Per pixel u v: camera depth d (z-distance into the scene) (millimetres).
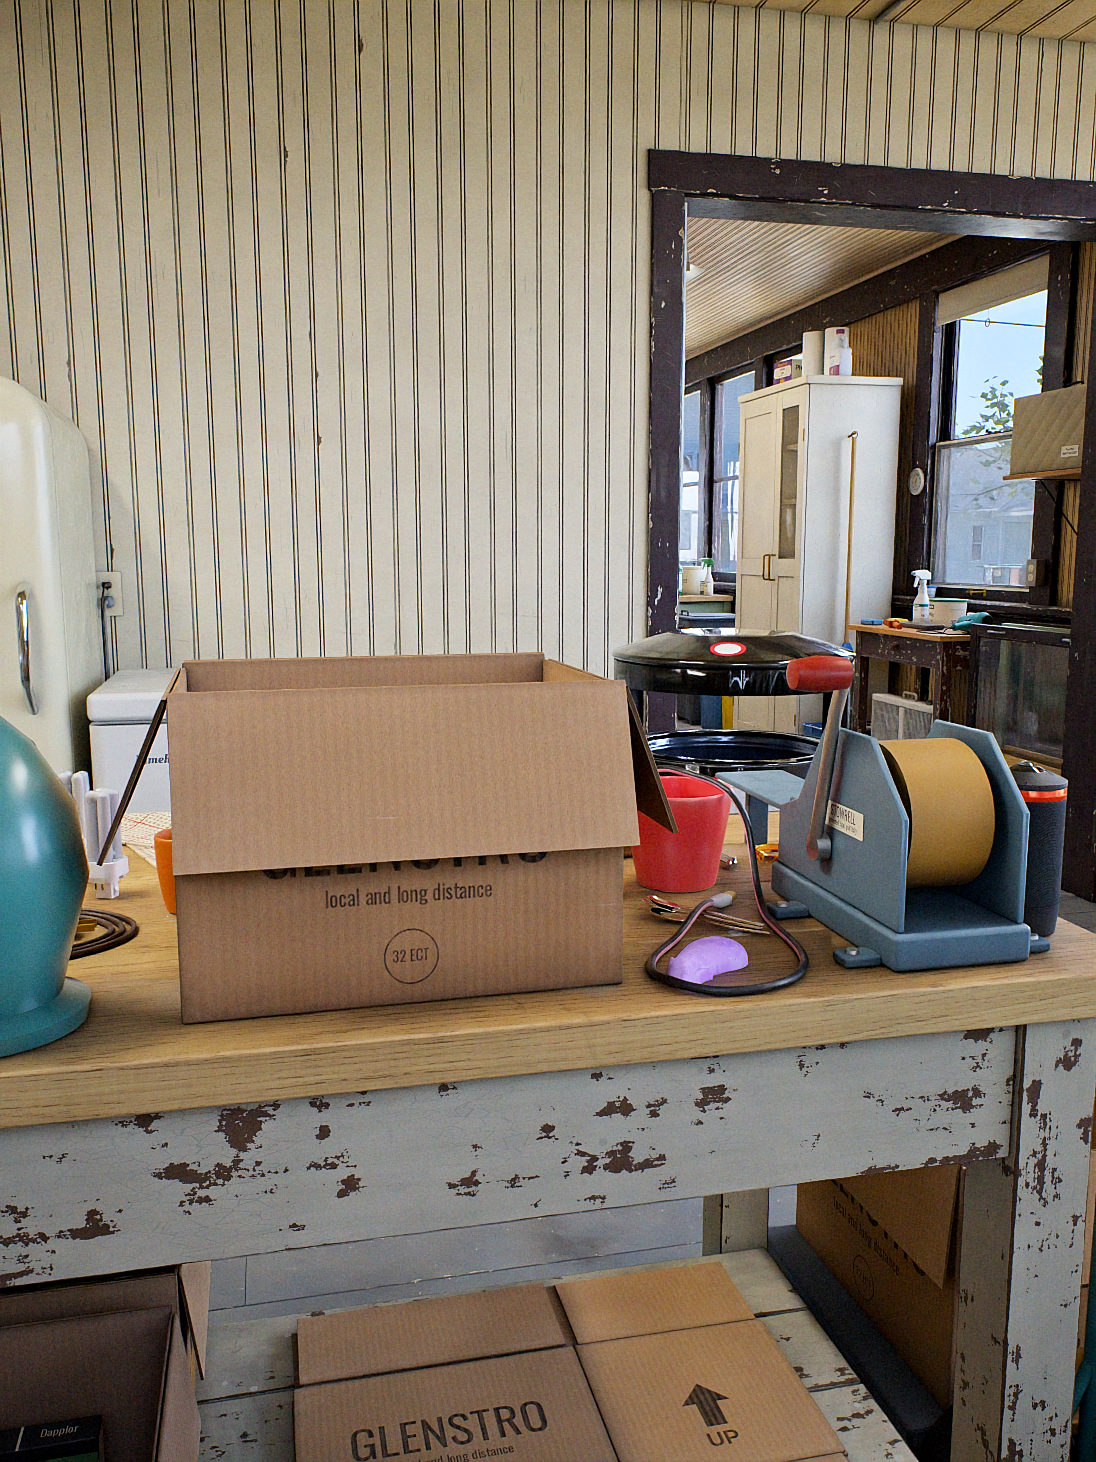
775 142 3371
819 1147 930
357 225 3153
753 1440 1267
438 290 3226
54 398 3051
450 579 3347
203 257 3081
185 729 788
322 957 845
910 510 6189
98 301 3040
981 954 940
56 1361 1129
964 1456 1056
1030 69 3509
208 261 3084
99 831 1113
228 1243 834
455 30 3136
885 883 941
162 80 2999
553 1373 1367
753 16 3305
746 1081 907
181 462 3142
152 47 2983
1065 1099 966
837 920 1013
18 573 2465
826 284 6760
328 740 809
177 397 3116
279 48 3049
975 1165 1021
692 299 7147
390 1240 2048
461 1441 1264
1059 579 5100
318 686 1050
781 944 997
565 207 3267
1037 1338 996
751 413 6672
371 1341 1424
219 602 3217
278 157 3085
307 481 3221
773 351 7749
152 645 3194
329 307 3168
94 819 1115
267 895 829
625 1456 1243
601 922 893
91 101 2970
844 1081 927
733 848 1316
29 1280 806
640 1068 885
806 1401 1325
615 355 3358
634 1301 1499
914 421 6121
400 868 849
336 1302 1881
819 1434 1276
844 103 3399
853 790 987
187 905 817
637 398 3391
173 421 3123
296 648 3281
